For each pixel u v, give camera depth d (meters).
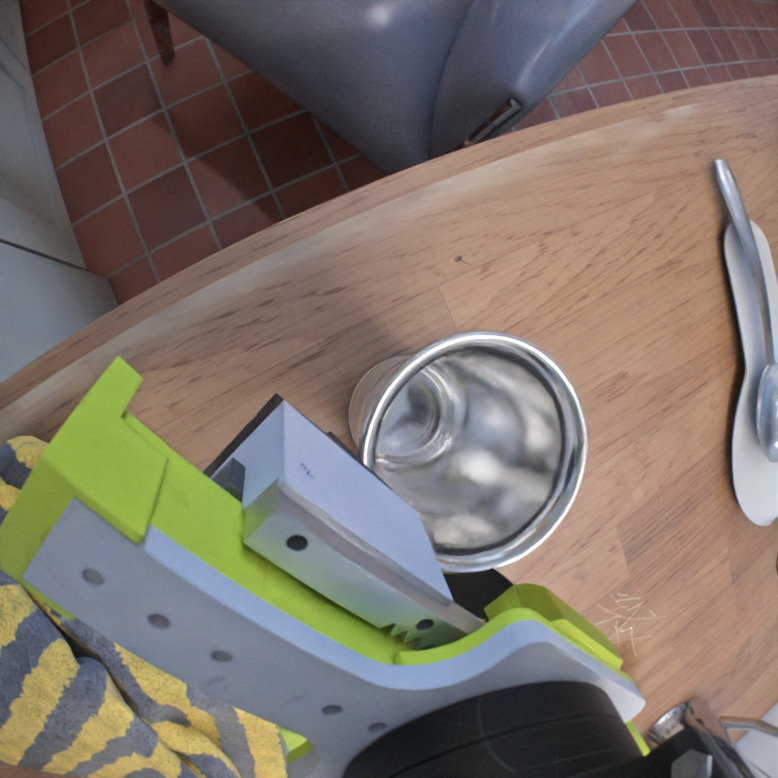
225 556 0.065
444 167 0.246
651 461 0.295
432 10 0.652
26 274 0.557
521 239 0.260
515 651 0.071
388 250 0.243
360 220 0.238
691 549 0.314
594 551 0.290
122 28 0.930
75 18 0.885
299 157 1.088
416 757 0.066
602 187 0.270
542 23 0.466
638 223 0.278
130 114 0.972
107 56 0.932
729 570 0.330
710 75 1.382
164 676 0.194
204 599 0.056
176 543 0.058
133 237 1.010
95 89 0.937
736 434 0.304
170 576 0.054
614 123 0.270
